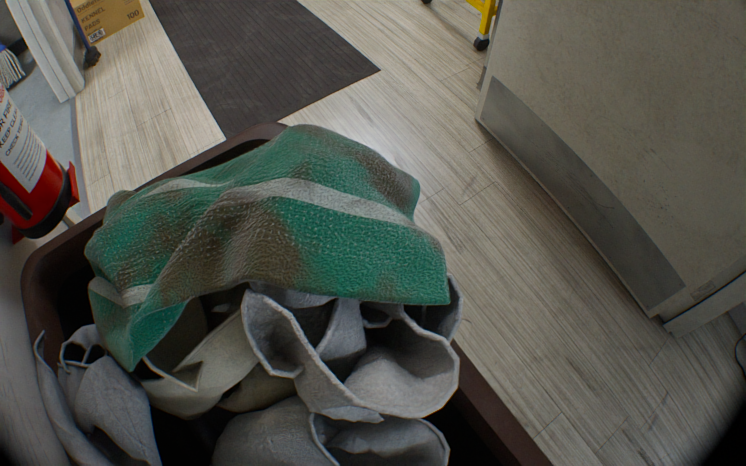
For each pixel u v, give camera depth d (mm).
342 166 351
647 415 764
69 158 1315
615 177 902
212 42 1655
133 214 351
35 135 494
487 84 1220
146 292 320
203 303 436
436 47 1601
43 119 1454
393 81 1482
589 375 868
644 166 797
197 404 364
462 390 366
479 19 1732
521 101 1116
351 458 395
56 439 350
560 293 1013
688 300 809
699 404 735
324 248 311
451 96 1437
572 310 981
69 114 1457
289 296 302
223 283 309
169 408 374
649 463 671
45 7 1184
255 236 299
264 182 327
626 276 978
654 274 868
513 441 328
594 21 754
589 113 901
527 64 1023
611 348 903
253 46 1620
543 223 1141
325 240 314
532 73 1023
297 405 360
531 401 849
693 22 518
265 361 277
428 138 1327
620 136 836
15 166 434
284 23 1709
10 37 1714
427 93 1446
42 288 442
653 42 634
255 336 293
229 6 1821
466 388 367
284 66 1533
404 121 1369
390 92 1449
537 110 1073
